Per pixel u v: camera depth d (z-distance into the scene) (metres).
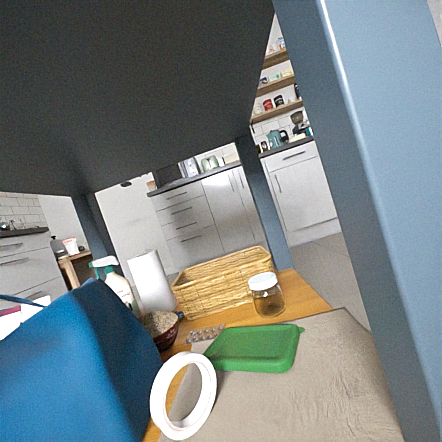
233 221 2.038
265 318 0.540
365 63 0.139
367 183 0.149
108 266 0.805
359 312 0.833
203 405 0.325
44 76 0.280
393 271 0.152
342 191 0.184
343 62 0.140
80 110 0.367
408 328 0.156
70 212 2.732
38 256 1.862
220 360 0.396
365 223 0.166
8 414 0.318
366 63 0.139
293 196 1.988
